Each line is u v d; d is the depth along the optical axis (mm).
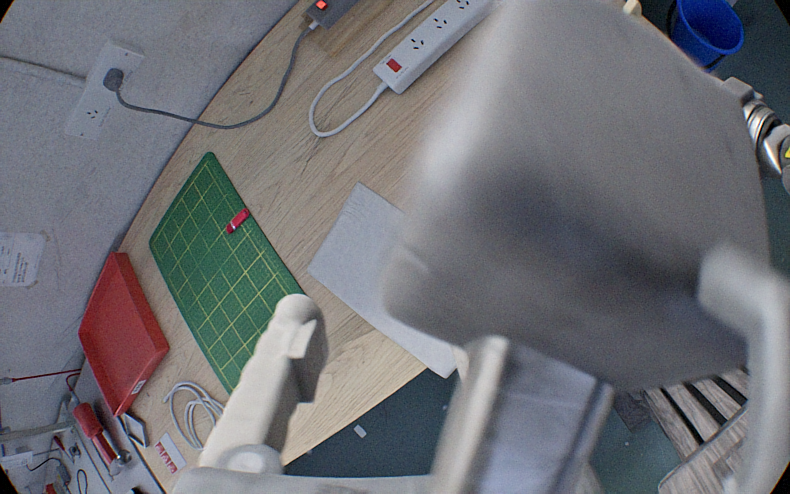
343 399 665
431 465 1400
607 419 1176
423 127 625
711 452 271
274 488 63
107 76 531
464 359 139
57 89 493
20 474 1319
